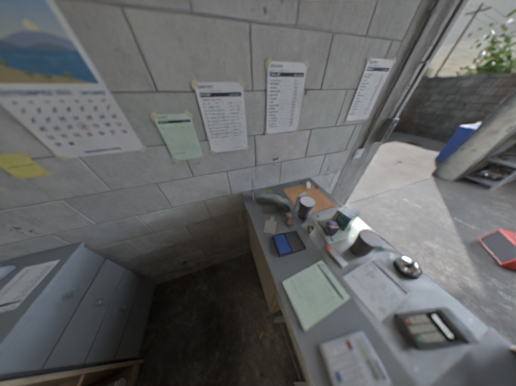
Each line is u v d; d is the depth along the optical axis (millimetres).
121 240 863
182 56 466
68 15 355
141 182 682
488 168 2776
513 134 2210
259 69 561
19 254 697
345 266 556
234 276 1404
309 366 357
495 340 390
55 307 611
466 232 1803
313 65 619
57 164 531
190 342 1040
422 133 5217
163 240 992
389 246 624
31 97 411
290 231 694
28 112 427
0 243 635
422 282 508
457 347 380
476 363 358
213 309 1194
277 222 742
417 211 2115
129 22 391
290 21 503
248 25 475
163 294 1285
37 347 537
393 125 986
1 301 550
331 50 607
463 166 2596
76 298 691
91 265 793
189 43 454
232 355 987
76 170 563
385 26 621
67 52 385
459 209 2142
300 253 601
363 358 355
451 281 1350
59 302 627
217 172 797
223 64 514
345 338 385
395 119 966
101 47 401
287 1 470
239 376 915
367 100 834
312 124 812
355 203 2275
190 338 1056
